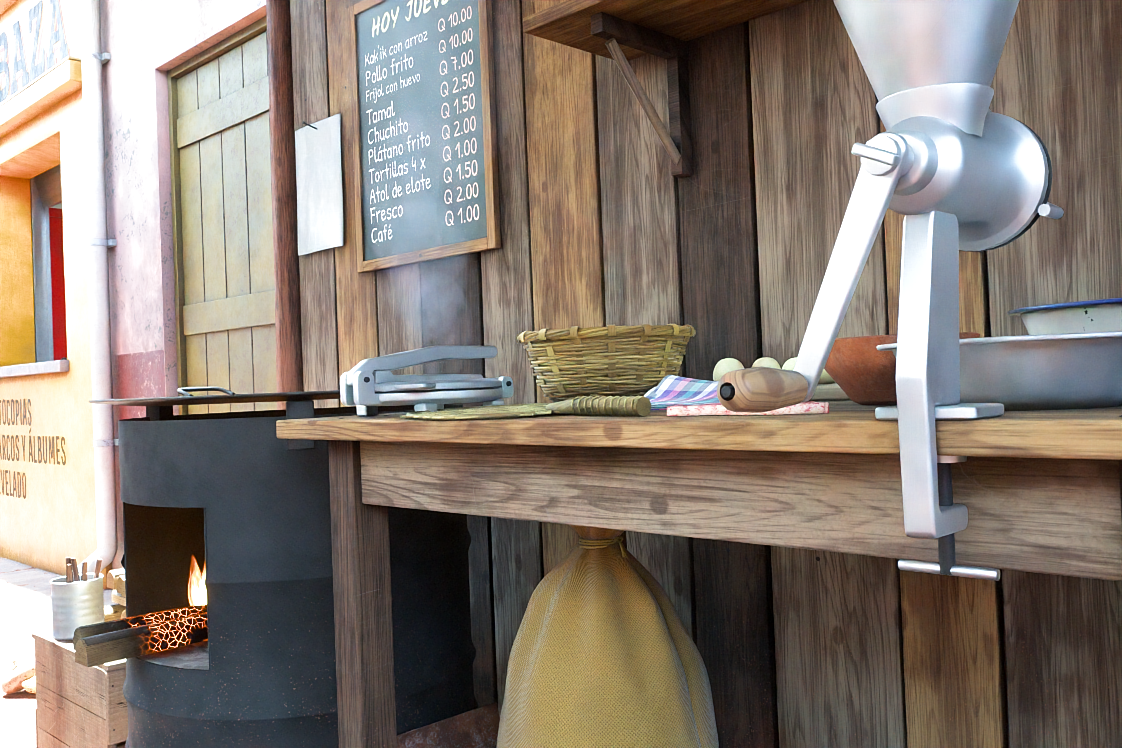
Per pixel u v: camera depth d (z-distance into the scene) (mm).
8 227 5185
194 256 3672
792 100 1537
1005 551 701
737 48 1605
